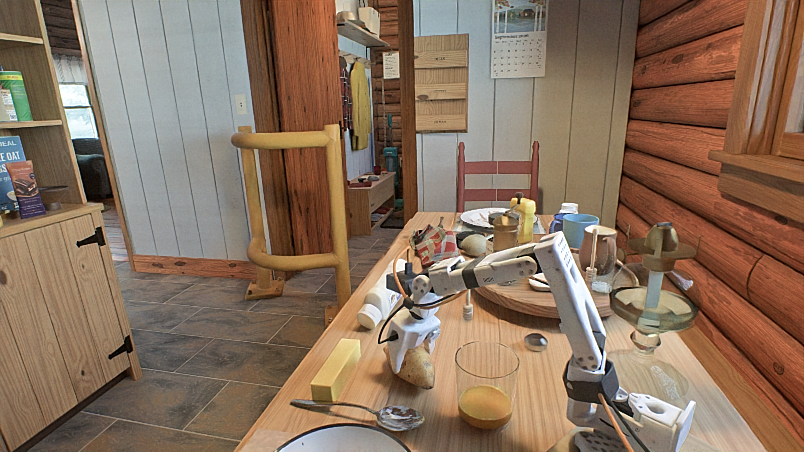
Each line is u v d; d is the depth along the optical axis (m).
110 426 1.526
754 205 1.059
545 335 0.708
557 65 2.098
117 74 2.651
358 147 4.222
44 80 1.463
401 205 4.745
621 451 0.429
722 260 1.190
